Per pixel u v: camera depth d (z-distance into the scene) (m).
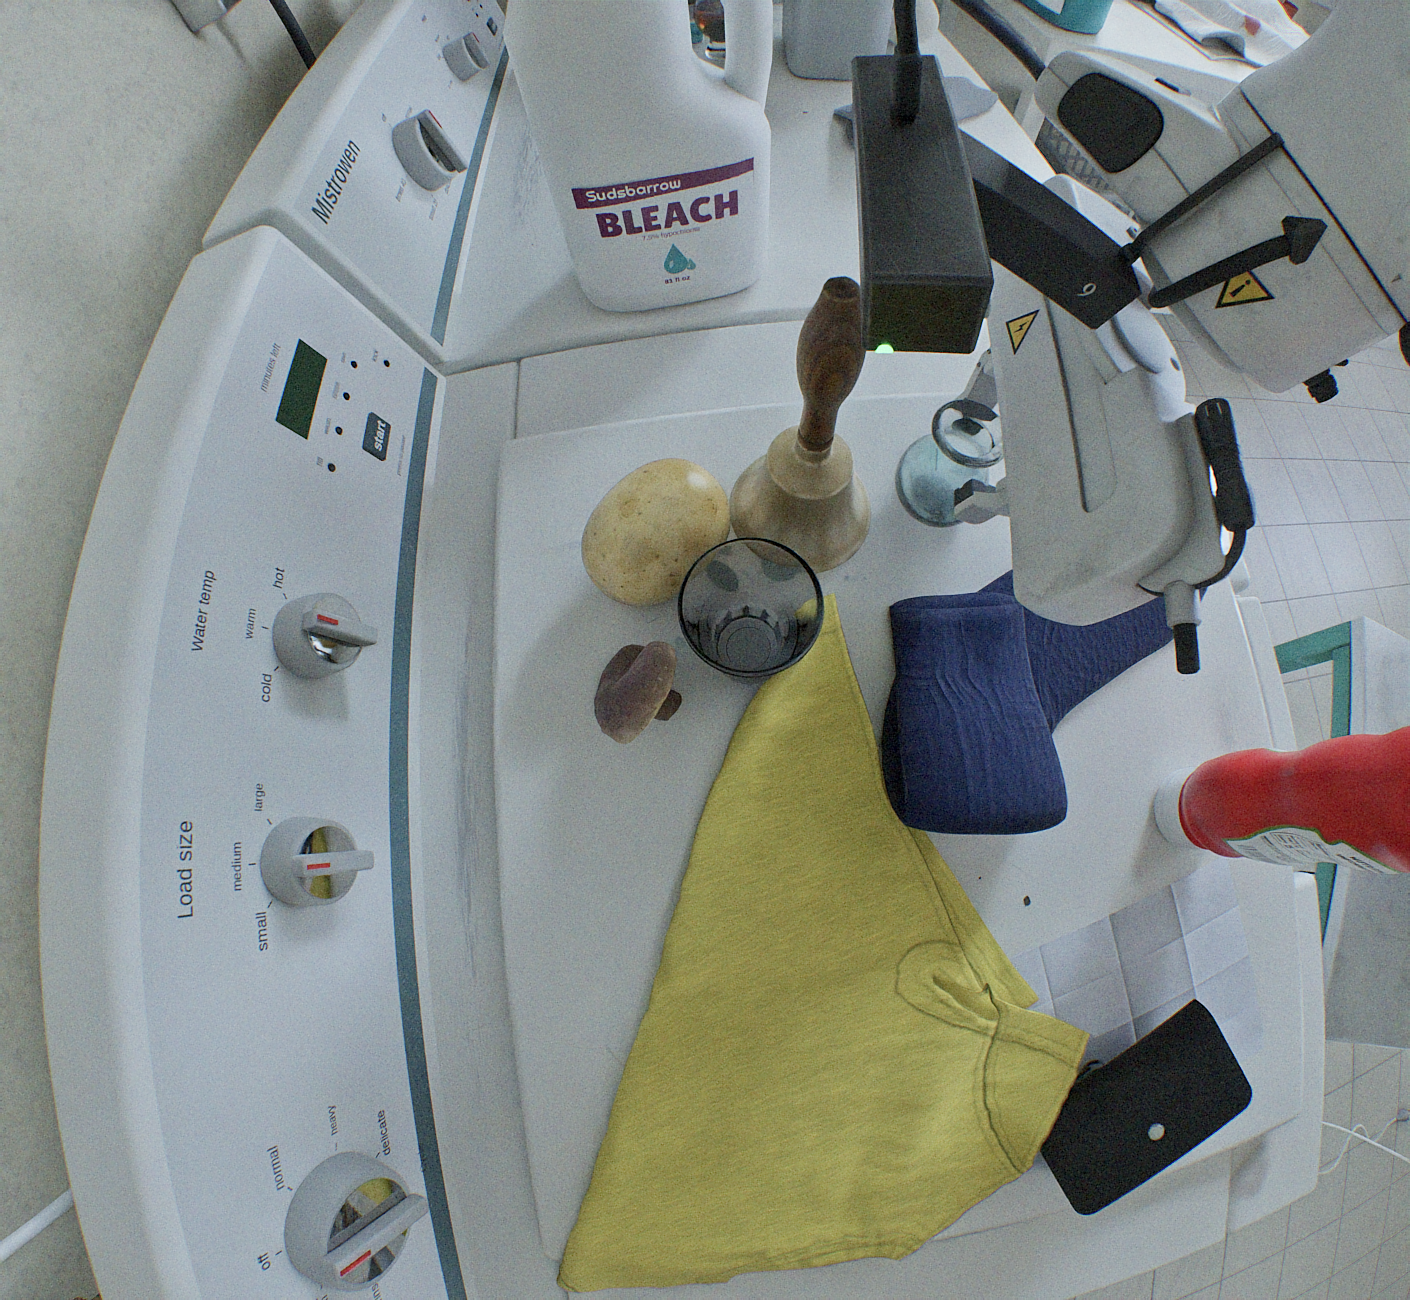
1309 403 1.327
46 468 0.247
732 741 0.274
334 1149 0.192
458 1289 0.217
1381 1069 0.812
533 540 0.324
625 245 0.327
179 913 0.166
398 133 0.330
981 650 0.270
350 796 0.263
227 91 0.345
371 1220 0.174
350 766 0.267
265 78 0.389
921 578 0.300
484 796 0.309
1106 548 0.161
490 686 0.325
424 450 0.359
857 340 0.175
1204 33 0.530
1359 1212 0.694
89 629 0.173
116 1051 0.129
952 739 0.244
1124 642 0.273
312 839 0.213
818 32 0.423
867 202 0.117
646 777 0.285
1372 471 1.248
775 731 0.276
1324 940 0.298
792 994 0.246
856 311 0.165
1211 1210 0.202
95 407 0.281
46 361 0.237
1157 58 0.532
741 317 0.385
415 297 0.359
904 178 0.117
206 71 0.313
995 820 0.224
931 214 0.112
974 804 0.227
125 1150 0.119
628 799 0.282
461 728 0.320
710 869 0.261
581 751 0.291
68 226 0.232
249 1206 0.145
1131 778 0.262
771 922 0.257
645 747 0.289
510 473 0.338
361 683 0.284
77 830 0.151
